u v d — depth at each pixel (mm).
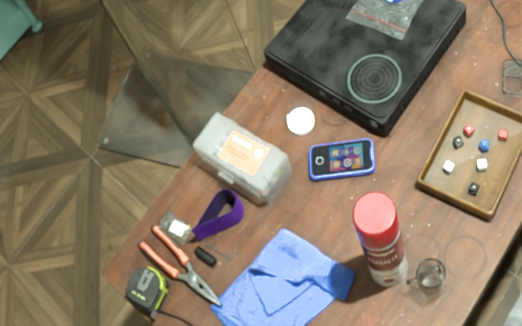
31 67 2361
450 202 1144
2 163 2136
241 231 1150
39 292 1870
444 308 1054
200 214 1172
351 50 1272
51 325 1811
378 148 1218
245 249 1132
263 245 1134
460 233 1120
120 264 1128
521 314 1272
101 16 2463
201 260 1125
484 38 1330
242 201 1181
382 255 960
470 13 1366
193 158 1235
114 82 2283
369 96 1214
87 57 2358
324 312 1064
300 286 1079
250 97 1299
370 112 1196
